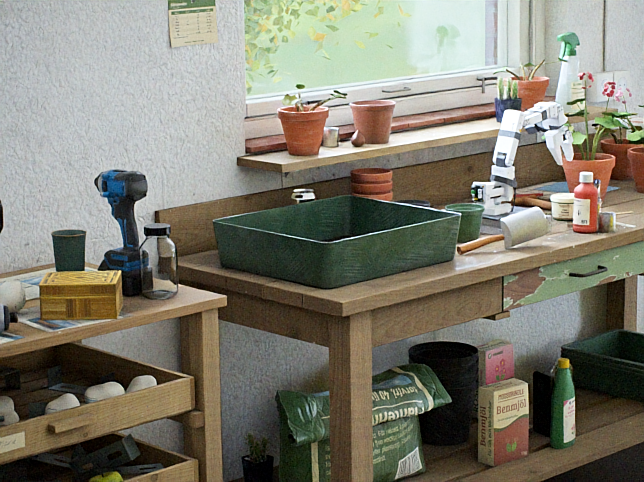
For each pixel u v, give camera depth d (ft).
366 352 12.778
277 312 13.244
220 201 14.203
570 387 15.289
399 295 12.810
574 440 15.440
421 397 14.439
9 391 12.557
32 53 12.830
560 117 15.220
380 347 15.886
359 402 12.794
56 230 12.030
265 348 14.872
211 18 13.980
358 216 14.477
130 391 11.969
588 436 15.645
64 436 11.336
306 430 13.542
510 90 16.158
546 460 15.016
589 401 16.689
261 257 13.195
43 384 12.721
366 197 14.806
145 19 13.523
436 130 15.714
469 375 15.345
